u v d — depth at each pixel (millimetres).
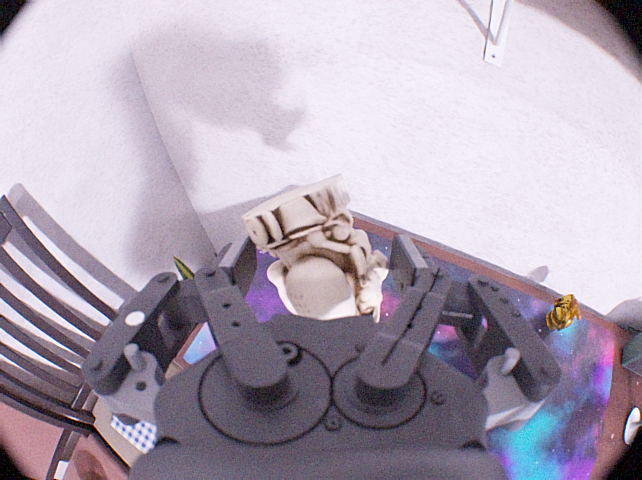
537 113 263
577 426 252
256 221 126
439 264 504
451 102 331
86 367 53
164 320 100
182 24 395
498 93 280
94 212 616
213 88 512
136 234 798
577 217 321
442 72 304
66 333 581
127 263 792
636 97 118
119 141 616
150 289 91
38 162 392
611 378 279
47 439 358
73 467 416
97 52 410
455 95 320
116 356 59
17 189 351
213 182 803
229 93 507
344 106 426
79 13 284
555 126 257
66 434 448
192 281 106
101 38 395
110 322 765
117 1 359
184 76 514
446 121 359
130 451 527
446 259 510
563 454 227
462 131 356
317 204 126
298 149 550
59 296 546
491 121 317
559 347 366
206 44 423
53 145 419
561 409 289
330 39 339
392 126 414
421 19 257
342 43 337
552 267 423
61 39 287
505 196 391
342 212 130
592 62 148
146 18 398
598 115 193
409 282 112
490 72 265
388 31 293
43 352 429
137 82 579
